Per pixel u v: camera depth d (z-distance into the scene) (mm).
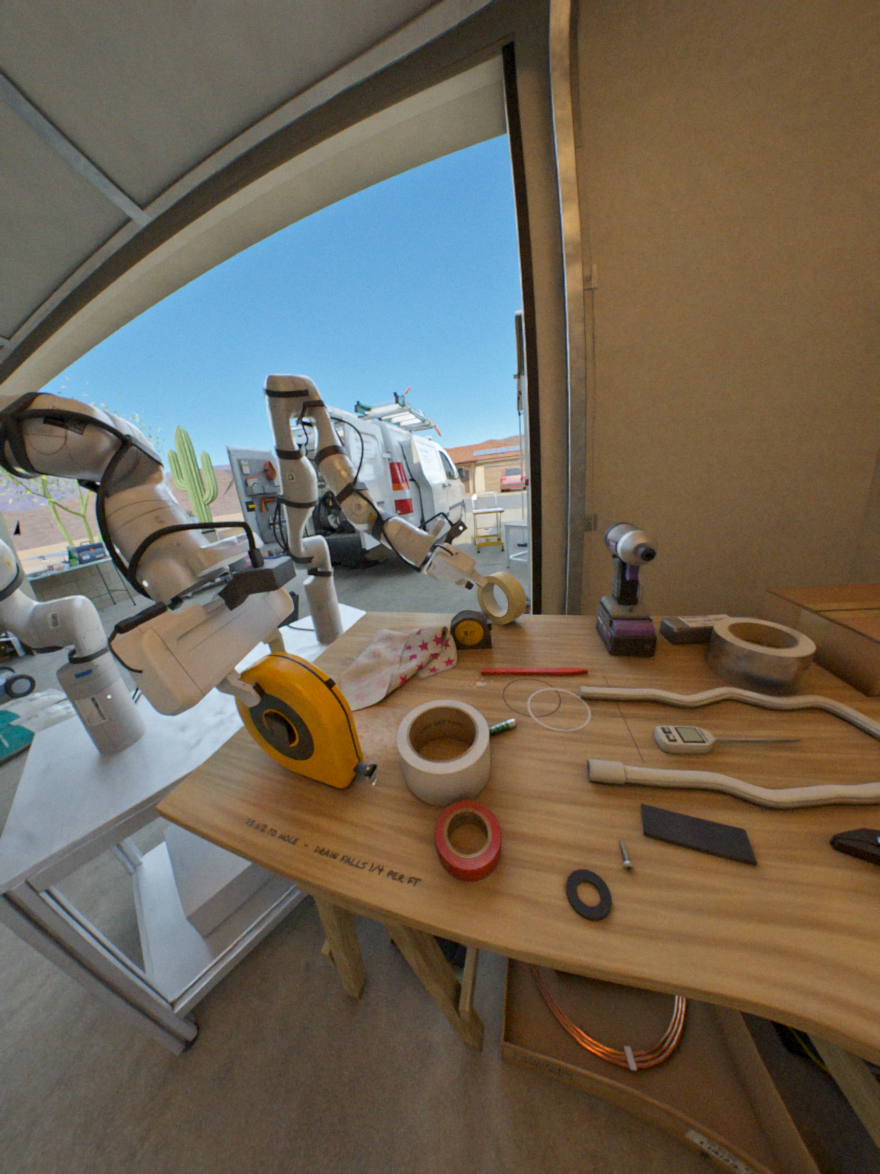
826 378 552
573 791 287
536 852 239
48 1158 409
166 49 478
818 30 412
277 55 496
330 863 247
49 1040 497
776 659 343
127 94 524
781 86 435
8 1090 460
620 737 339
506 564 3605
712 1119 377
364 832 272
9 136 566
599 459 748
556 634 585
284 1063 467
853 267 480
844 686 341
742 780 263
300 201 864
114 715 529
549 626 619
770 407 604
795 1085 394
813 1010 130
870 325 498
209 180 785
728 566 729
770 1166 353
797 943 152
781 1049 420
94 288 1036
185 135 601
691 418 661
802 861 191
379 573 4046
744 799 243
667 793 268
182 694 220
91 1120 425
